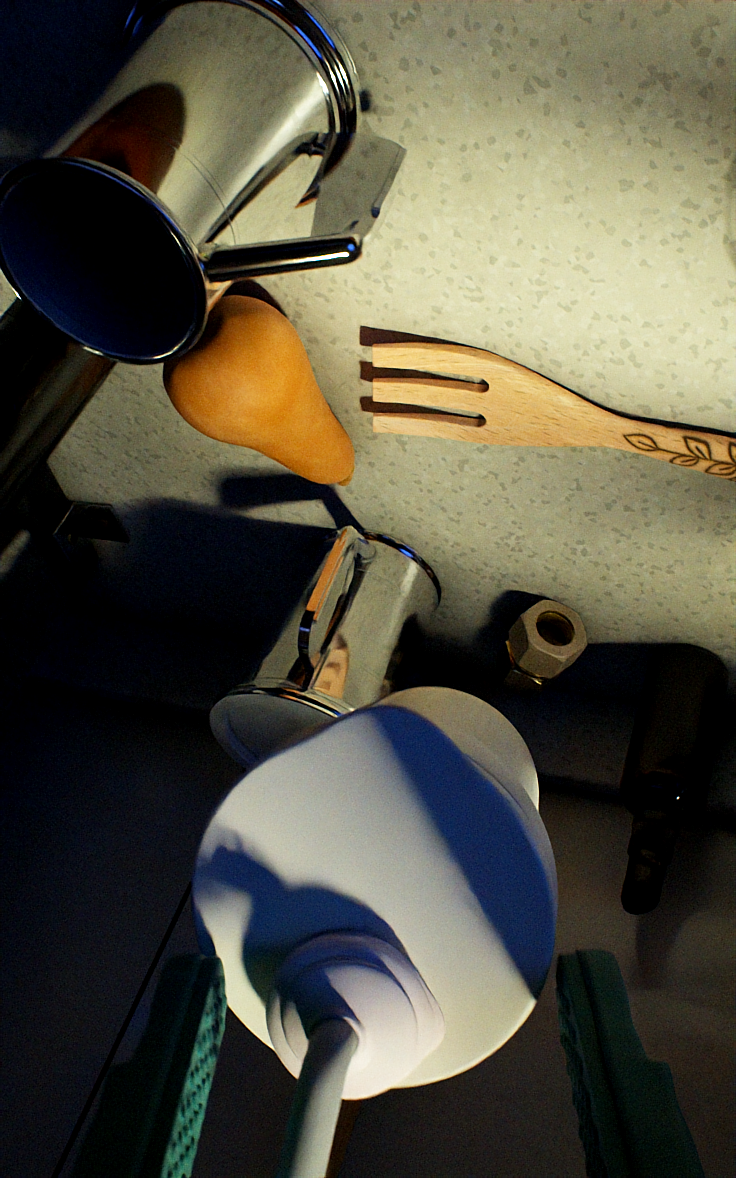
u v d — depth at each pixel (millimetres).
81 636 800
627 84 391
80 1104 590
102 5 437
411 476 586
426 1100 555
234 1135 563
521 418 519
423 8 395
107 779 731
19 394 416
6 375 416
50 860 698
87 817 714
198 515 677
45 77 473
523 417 518
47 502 688
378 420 542
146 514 695
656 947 582
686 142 400
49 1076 604
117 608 795
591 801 646
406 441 567
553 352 493
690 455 495
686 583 575
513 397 511
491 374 506
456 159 437
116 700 774
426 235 469
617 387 495
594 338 480
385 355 510
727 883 596
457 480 576
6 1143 584
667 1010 559
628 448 507
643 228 432
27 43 463
